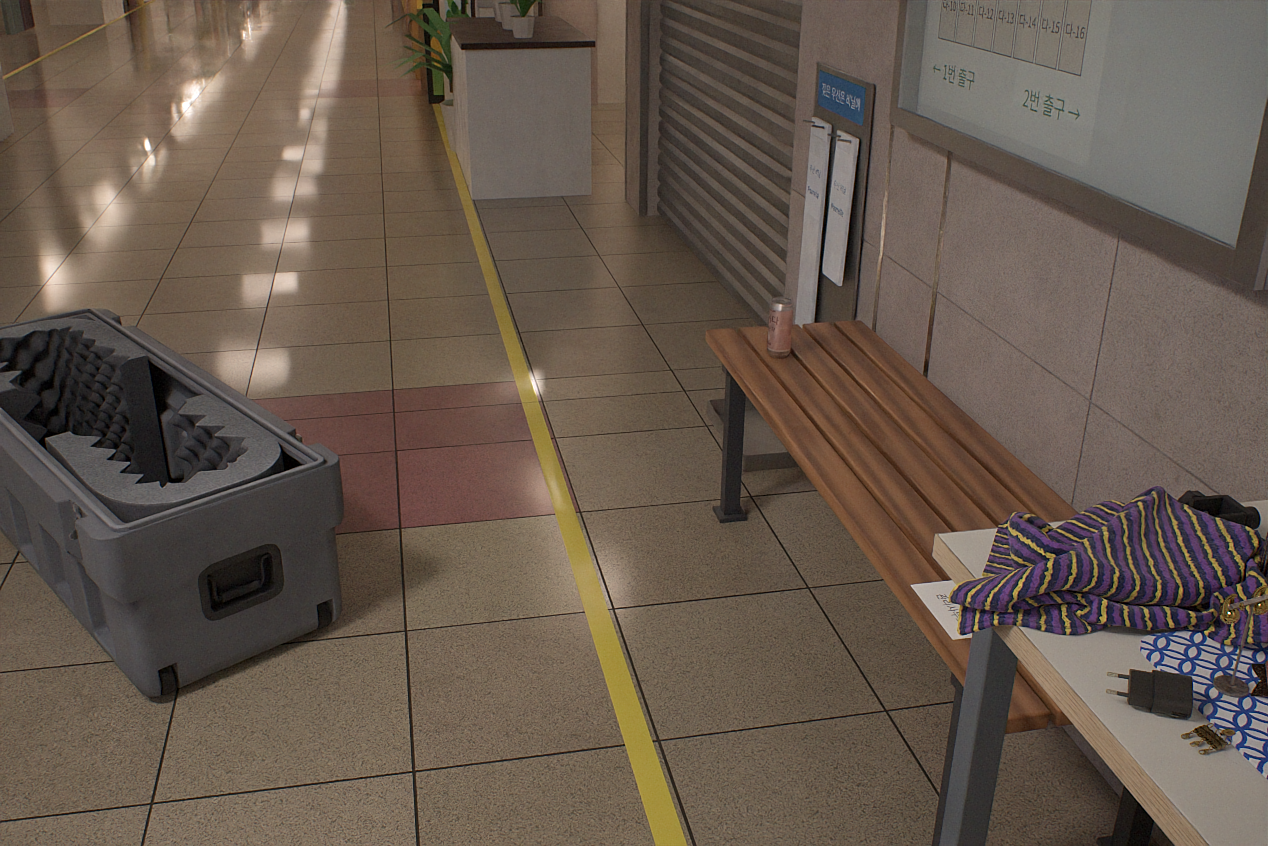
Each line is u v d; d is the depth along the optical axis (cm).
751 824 195.7
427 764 208.6
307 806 198.6
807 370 265.2
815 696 227.0
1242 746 98.2
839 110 299.0
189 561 216.4
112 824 194.1
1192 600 114.4
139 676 218.9
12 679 229.5
